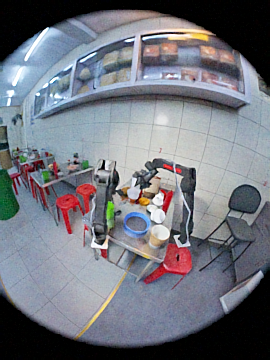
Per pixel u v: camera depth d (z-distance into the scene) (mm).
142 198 915
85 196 1471
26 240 912
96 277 775
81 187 1583
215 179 890
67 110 1604
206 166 906
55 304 398
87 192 1476
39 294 419
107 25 521
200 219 1102
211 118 724
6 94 1691
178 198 1178
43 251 879
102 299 570
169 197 746
